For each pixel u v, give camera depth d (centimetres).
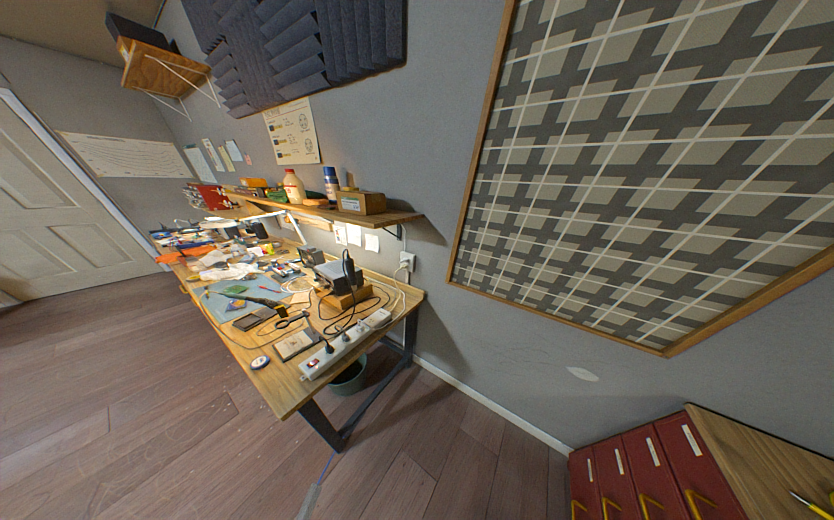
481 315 74.1
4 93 128.4
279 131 89.9
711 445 39.5
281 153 97.2
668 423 49.8
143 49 83.2
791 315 33.4
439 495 72.1
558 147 35.5
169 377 108.6
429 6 40.6
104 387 102.2
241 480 73.5
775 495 33.0
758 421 42.8
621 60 27.5
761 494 33.0
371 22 44.4
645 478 49.0
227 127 117.4
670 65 25.6
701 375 44.6
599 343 54.1
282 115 83.3
